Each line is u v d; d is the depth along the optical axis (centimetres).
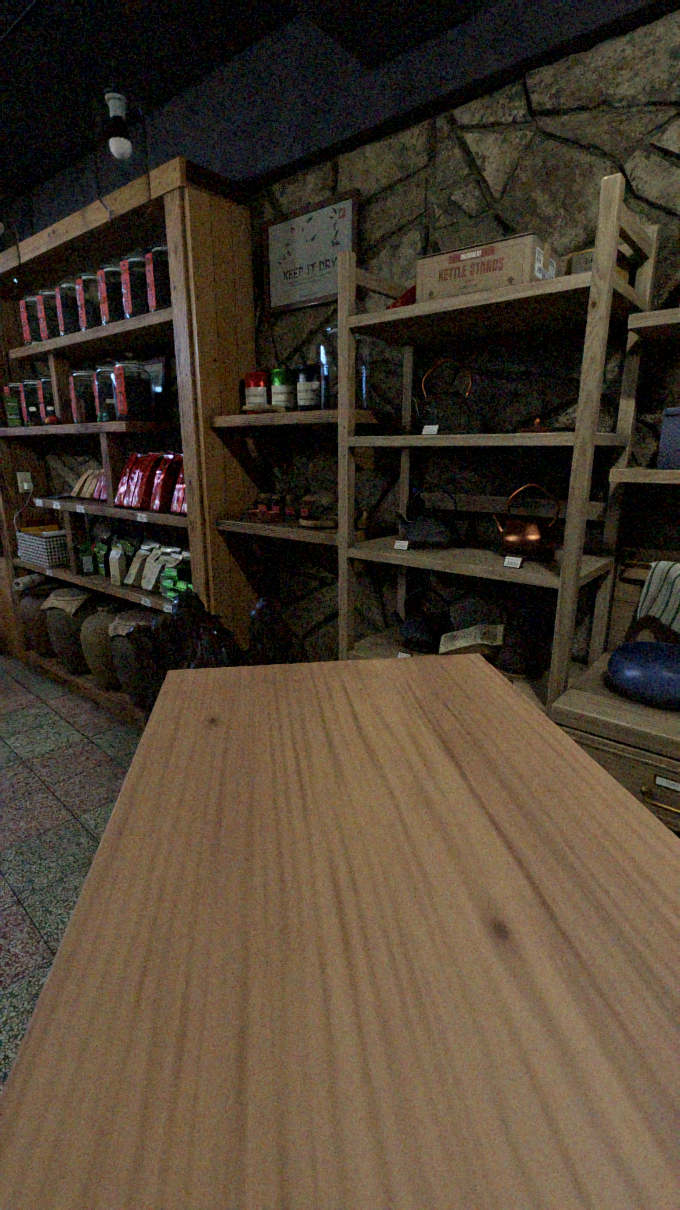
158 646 209.7
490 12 142.2
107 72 204.2
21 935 168.0
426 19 145.6
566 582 126.9
